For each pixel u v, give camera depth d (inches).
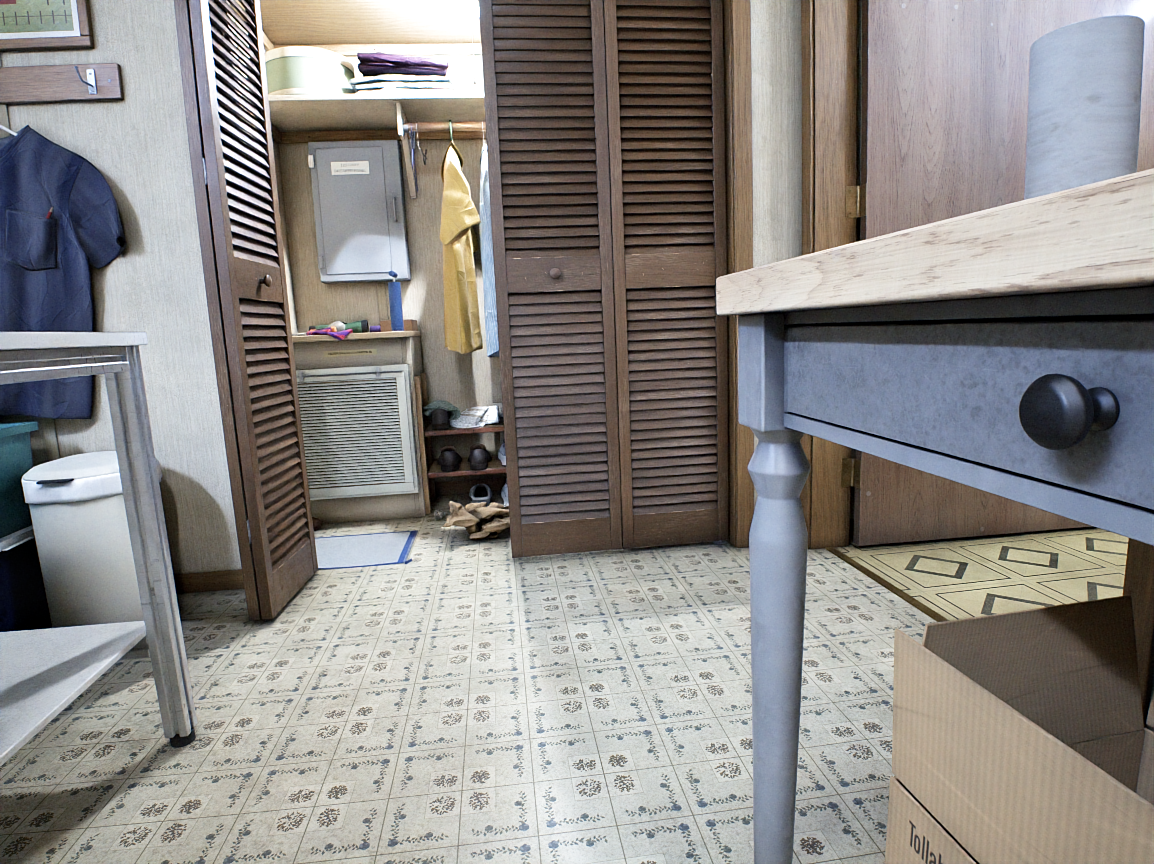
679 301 77.64
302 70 89.83
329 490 96.80
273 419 68.72
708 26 72.95
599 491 80.13
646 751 42.72
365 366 95.29
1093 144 12.84
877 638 56.27
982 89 70.91
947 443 15.33
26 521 63.87
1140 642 36.74
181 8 55.43
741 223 74.75
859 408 19.09
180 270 68.76
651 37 72.36
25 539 61.82
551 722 46.45
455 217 87.31
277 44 100.43
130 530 42.28
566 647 57.53
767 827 27.94
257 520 63.02
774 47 72.59
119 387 41.19
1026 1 69.79
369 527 97.22
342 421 96.17
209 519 73.12
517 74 71.73
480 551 84.26
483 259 90.58
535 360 76.57
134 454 41.60
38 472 58.95
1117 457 10.95
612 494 79.85
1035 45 13.53
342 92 93.52
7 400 64.51
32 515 59.79
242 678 54.26
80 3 62.97
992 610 60.29
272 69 90.27
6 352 29.98
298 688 52.38
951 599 63.18
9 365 30.61
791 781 27.49
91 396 68.73
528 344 75.95
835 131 71.74
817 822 35.71
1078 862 15.63
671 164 75.02
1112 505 11.18
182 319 69.54
